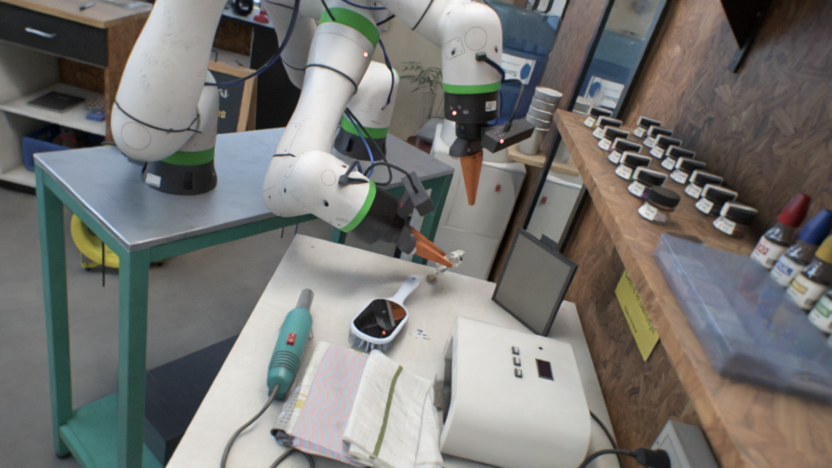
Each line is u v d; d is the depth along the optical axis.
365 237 1.039
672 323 0.464
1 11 2.324
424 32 1.108
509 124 1.002
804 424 0.389
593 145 0.872
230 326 2.297
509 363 0.864
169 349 2.115
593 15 1.740
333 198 0.977
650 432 0.842
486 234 2.123
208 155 1.240
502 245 2.212
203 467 0.712
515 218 2.103
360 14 1.142
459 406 0.784
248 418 0.791
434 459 0.788
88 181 1.191
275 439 0.772
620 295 1.044
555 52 2.142
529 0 3.118
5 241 2.426
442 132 2.083
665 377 0.838
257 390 0.837
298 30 1.348
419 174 1.649
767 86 0.772
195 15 0.915
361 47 1.144
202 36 0.943
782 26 0.774
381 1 1.090
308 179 0.954
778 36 0.777
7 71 2.555
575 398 0.831
